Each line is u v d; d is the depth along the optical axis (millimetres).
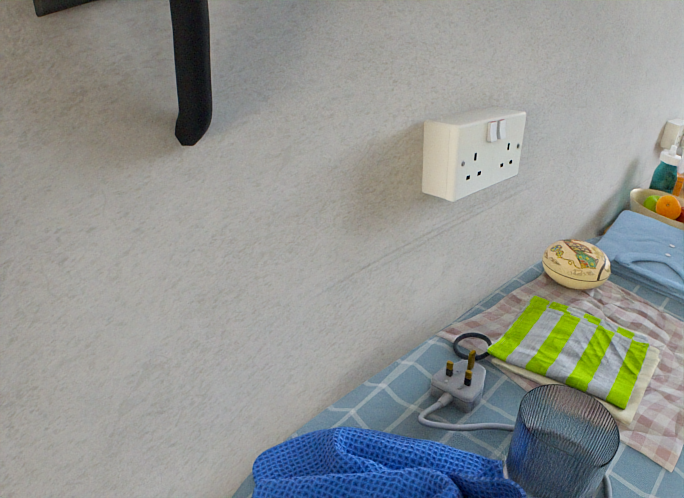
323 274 415
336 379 529
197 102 198
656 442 466
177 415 360
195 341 336
